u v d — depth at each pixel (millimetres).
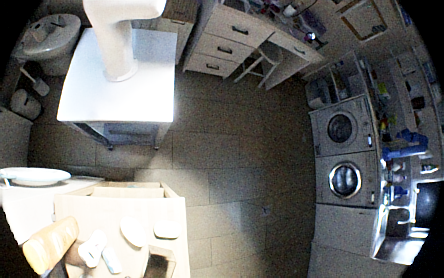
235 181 1431
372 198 1168
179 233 420
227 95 1542
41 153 781
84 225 323
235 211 1383
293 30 893
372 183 1197
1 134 411
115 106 430
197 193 1274
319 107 2023
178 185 1223
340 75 1813
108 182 863
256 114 1651
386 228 1216
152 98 483
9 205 135
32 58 540
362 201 1272
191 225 1205
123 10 215
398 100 1252
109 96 424
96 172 975
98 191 600
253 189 1495
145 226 400
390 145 1260
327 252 1494
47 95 842
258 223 1461
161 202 433
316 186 1883
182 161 1268
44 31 490
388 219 1249
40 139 788
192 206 1239
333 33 1195
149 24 834
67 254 259
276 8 877
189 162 1290
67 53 731
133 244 373
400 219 1093
